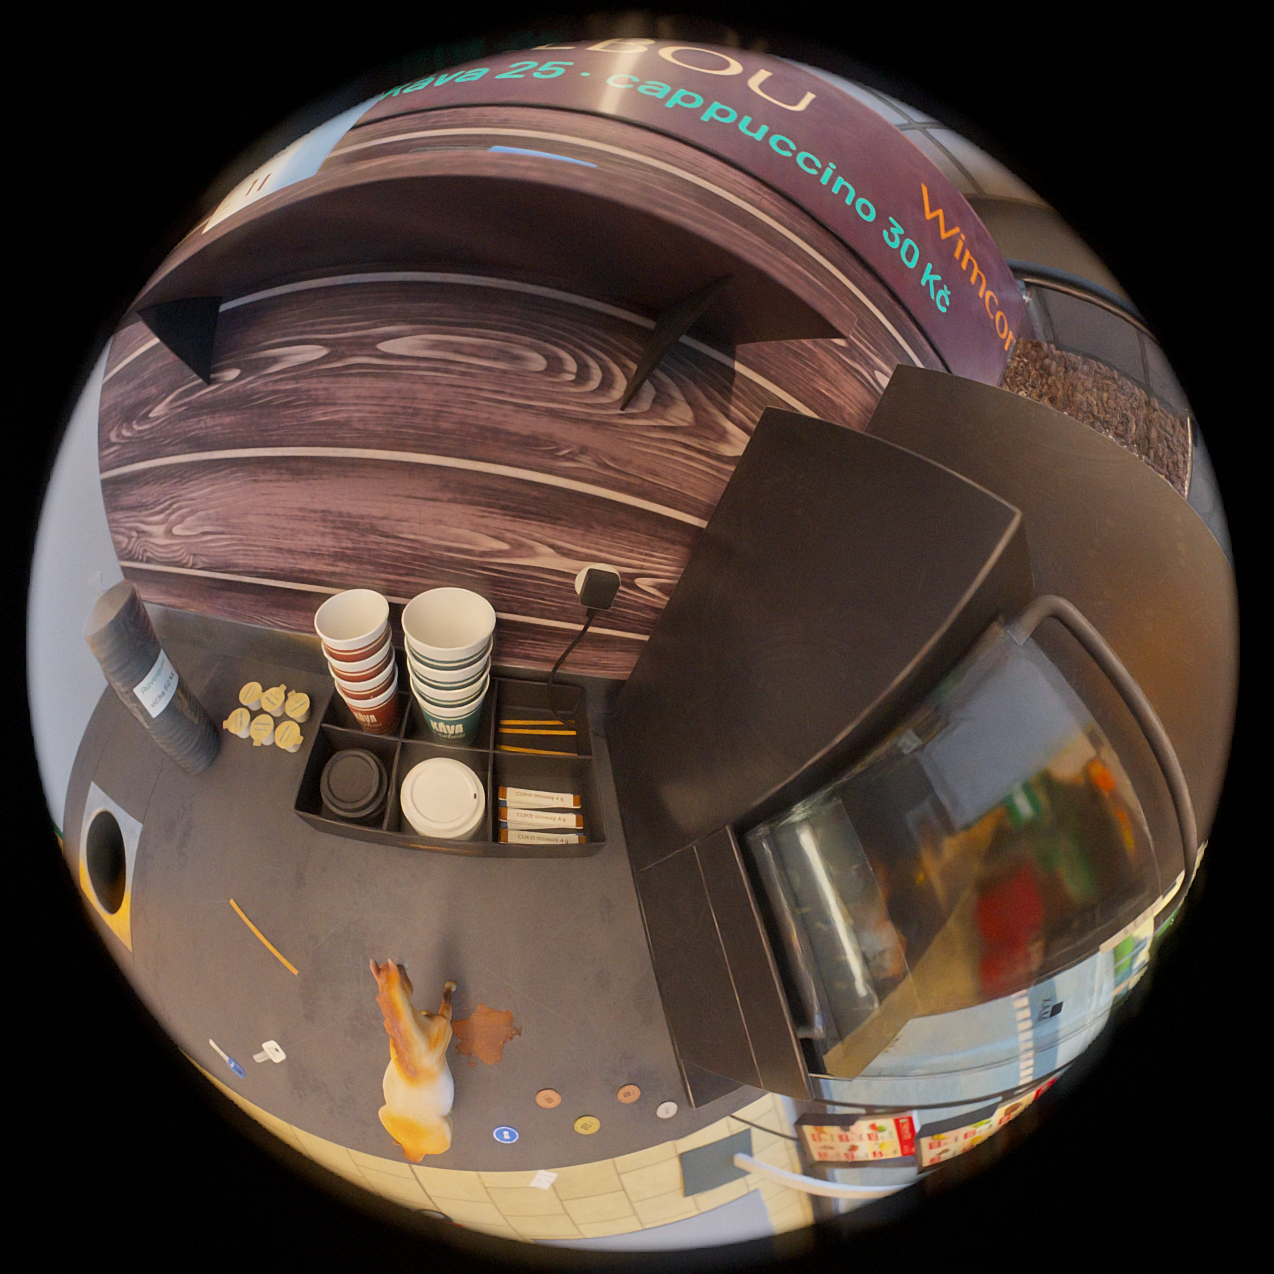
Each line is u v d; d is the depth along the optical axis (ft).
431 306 0.456
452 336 0.539
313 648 1.045
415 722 1.192
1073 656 0.270
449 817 0.905
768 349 0.695
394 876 0.770
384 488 0.772
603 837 1.050
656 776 1.075
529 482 0.897
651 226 0.223
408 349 0.521
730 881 0.652
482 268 0.420
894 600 0.428
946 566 0.340
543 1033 0.548
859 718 0.468
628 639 1.419
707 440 0.900
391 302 0.403
